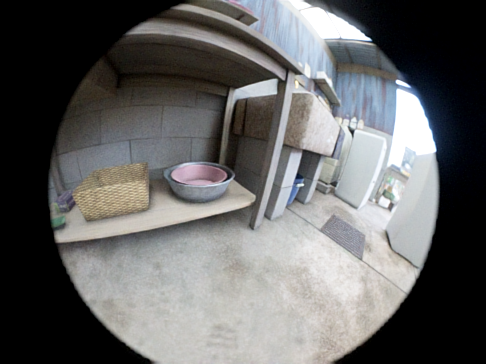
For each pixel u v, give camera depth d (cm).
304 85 103.4
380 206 133.6
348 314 20.7
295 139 50.2
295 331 20.2
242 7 22.1
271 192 69.4
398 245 42.6
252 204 60.9
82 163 32.2
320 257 49.9
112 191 27.1
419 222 28.2
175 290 28.8
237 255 48.3
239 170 91.8
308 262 47.3
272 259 48.3
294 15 42.6
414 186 38.1
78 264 14.5
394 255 41.5
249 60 25.1
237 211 77.4
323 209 96.7
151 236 45.7
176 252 42.8
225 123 74.4
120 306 14.8
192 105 63.0
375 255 46.4
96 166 40.1
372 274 34.6
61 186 20.8
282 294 33.5
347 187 115.3
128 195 31.8
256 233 62.2
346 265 43.7
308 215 84.8
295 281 38.5
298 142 49.7
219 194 55.4
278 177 64.2
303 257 50.1
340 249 54.5
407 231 37.3
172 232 51.7
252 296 32.5
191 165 67.7
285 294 33.5
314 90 118.3
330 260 47.8
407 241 35.8
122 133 45.0
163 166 69.8
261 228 66.3
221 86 61.3
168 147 66.7
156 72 35.5
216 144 85.7
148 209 40.0
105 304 11.7
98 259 23.3
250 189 84.4
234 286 35.3
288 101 38.9
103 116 32.6
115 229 26.3
